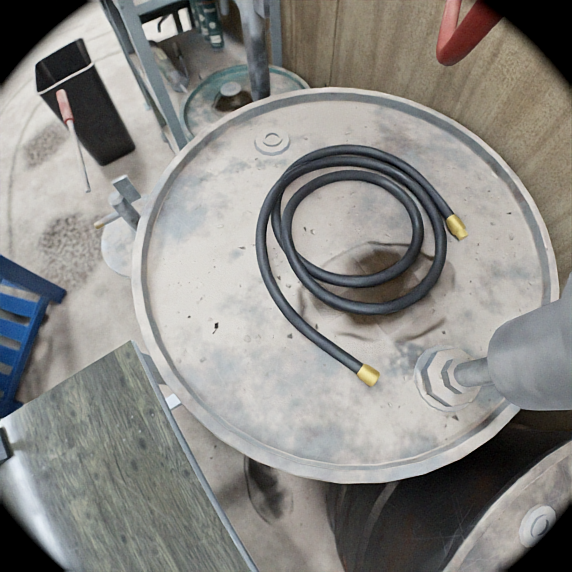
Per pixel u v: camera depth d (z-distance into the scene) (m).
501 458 0.385
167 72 0.976
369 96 0.488
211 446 1.117
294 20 0.762
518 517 0.298
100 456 0.453
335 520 0.775
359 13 0.563
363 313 0.371
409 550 0.370
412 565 0.342
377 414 0.344
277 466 0.313
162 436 0.463
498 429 0.316
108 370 0.498
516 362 0.187
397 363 0.362
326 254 0.411
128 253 0.977
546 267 0.383
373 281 0.381
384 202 0.435
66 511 0.423
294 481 1.071
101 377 0.494
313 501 1.047
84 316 1.296
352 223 0.425
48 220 1.471
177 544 0.411
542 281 0.386
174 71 0.967
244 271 0.406
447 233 0.417
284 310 0.371
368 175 0.434
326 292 0.372
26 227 1.464
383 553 0.429
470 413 0.340
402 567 0.359
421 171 0.452
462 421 0.337
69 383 0.491
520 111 0.404
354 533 0.594
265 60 0.578
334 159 0.442
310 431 0.340
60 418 0.472
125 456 0.453
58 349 1.250
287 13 0.768
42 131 1.701
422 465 0.308
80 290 1.337
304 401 0.351
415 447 0.330
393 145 0.470
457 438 0.329
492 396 0.345
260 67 0.585
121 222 1.018
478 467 0.399
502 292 0.387
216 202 0.443
